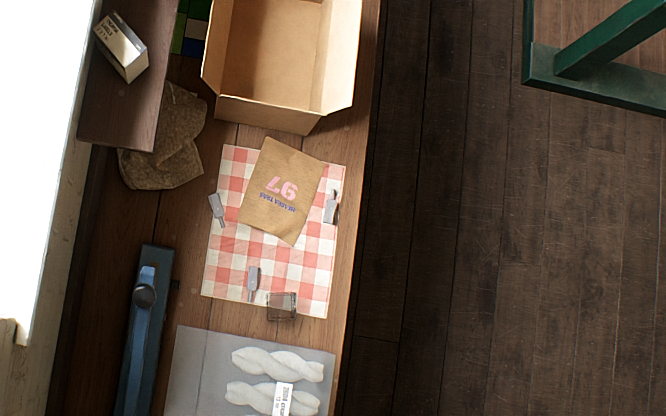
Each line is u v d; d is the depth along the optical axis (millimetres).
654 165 2770
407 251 2694
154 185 1825
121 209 1835
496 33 2876
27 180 1220
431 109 2807
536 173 2759
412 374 2602
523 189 2746
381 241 2702
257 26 1932
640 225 2719
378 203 2731
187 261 1810
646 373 2598
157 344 1708
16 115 1243
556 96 2825
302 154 1861
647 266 2685
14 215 1208
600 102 2810
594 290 2665
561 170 2762
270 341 1772
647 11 2099
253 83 1900
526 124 2799
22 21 1278
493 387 2591
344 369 2606
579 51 2546
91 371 1753
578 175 2759
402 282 2671
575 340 2626
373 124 2793
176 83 1902
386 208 2727
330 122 1885
